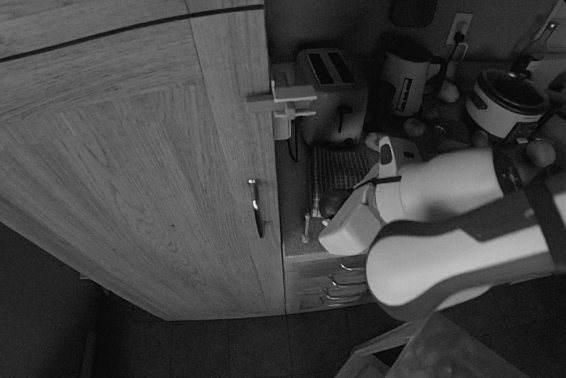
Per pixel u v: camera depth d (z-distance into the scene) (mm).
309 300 1109
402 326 685
